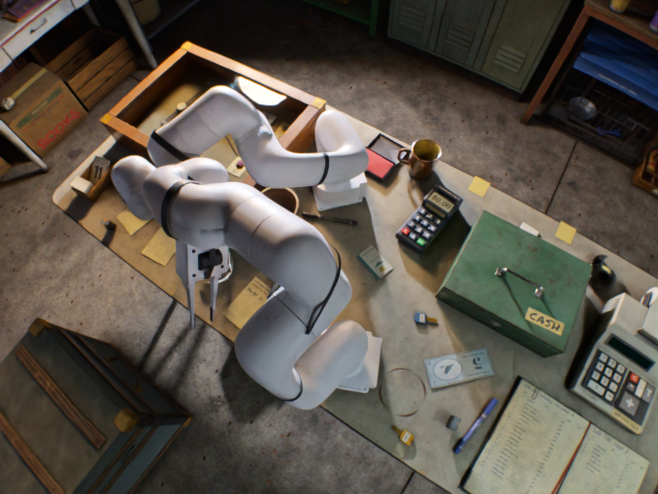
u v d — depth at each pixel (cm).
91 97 217.4
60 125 207.6
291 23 249.2
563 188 191.0
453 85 221.8
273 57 235.2
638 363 80.3
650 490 72.6
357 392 84.9
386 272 96.2
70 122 212.4
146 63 238.0
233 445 146.5
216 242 45.9
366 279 95.8
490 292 84.2
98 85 217.3
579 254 97.0
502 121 209.8
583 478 74.3
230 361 160.0
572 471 75.1
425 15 203.1
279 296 45.8
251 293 94.8
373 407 83.5
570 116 194.3
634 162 194.8
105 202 107.3
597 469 74.8
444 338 89.3
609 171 195.0
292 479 141.1
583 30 204.0
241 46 240.8
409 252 98.5
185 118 63.9
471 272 86.3
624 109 213.7
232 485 140.4
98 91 219.5
